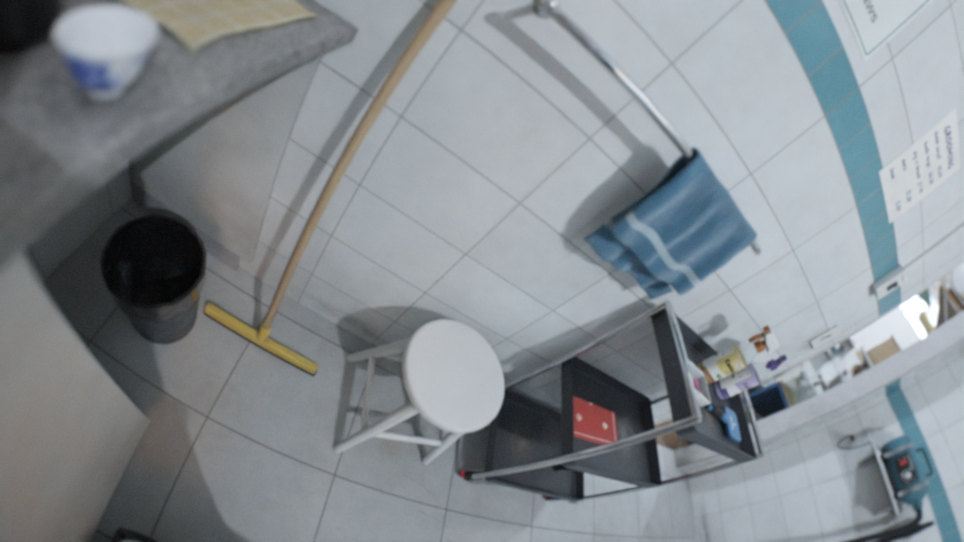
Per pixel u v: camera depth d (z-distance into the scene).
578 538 1.214
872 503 0.958
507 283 0.898
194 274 0.774
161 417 0.643
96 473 0.330
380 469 0.958
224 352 0.851
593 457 0.898
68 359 0.219
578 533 1.231
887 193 0.538
